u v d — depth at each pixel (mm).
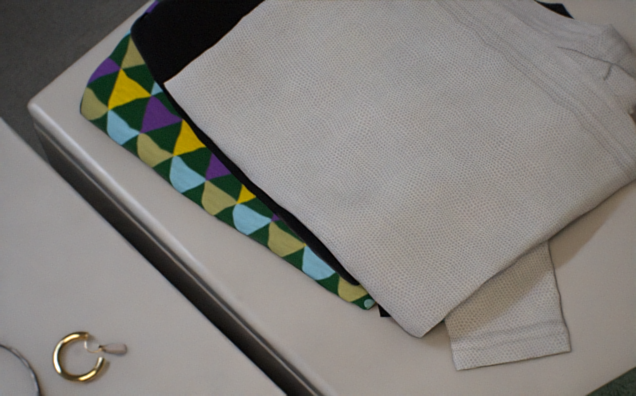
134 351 934
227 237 961
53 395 925
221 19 990
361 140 949
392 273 915
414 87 963
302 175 940
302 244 944
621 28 1008
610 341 924
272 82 968
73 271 956
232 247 958
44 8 2123
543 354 920
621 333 926
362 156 945
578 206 941
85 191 1042
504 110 957
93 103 981
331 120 958
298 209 929
